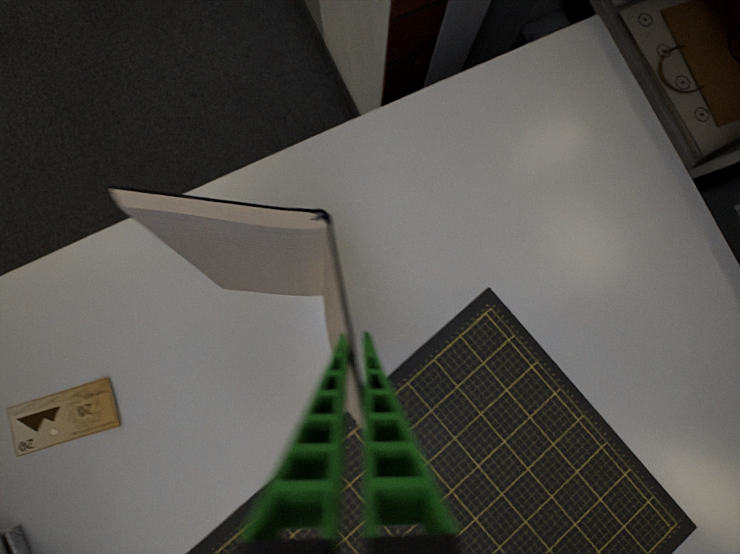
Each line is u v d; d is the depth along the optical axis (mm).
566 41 485
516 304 448
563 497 425
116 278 433
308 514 105
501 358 438
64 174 1225
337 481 102
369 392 140
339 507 107
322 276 300
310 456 114
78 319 427
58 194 1217
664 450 437
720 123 585
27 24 1272
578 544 420
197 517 411
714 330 454
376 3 672
